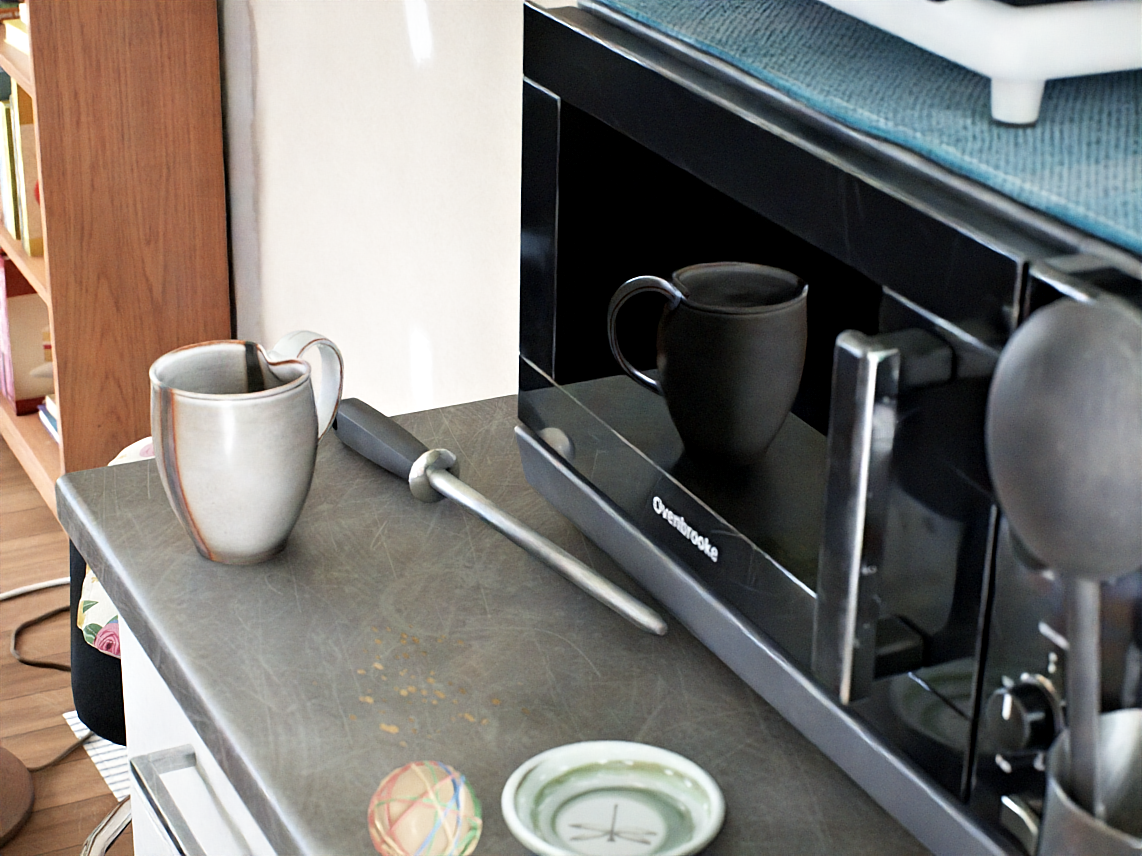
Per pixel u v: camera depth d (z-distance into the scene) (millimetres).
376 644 1158
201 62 2921
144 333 3029
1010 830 900
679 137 1048
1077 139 949
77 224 2929
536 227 1205
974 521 887
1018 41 923
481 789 1039
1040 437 710
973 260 858
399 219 2497
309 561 1238
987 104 996
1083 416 701
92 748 2719
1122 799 822
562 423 1217
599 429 1177
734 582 1073
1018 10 926
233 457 1186
